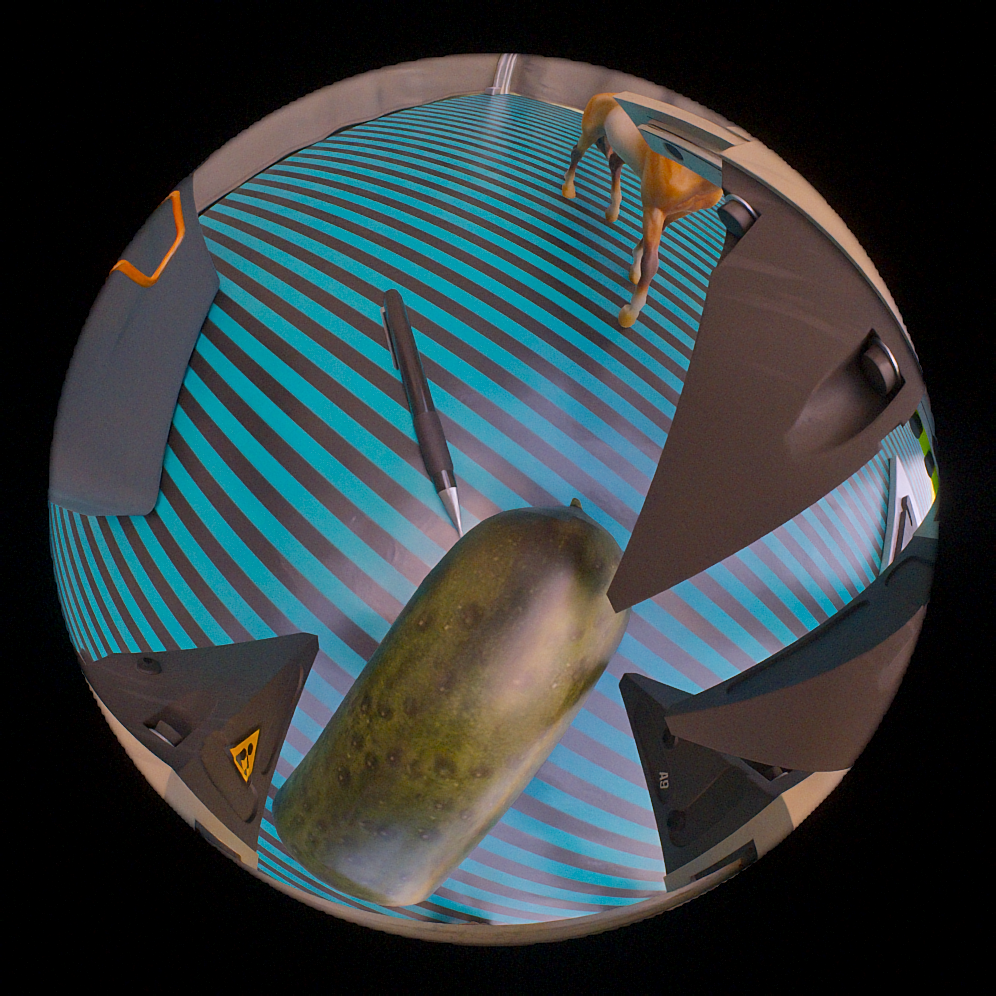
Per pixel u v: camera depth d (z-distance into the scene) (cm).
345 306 18.5
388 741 6.9
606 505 17.2
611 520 17.1
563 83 27.6
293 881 9.8
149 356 12.3
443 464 15.6
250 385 16.8
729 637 16.3
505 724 6.9
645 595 5.7
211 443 15.8
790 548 17.9
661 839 5.3
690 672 15.6
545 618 7.6
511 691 7.1
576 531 8.5
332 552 15.3
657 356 19.9
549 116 30.0
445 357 18.2
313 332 17.9
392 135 25.0
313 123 21.1
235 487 15.4
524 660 7.3
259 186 21.7
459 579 8.4
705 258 23.6
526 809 13.3
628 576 6.0
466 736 6.8
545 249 21.2
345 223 20.4
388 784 6.4
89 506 11.0
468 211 21.6
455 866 6.2
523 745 6.9
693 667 15.7
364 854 5.5
